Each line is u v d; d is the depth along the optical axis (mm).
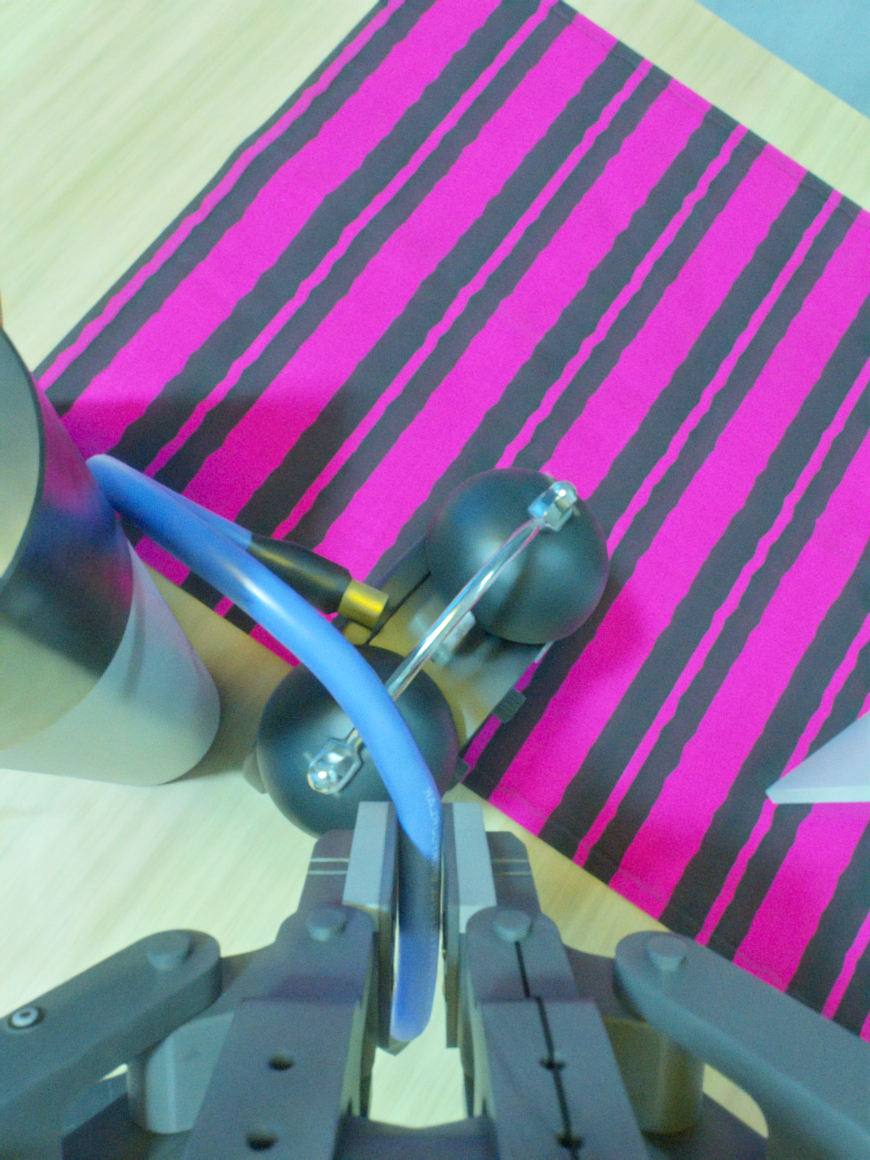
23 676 110
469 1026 112
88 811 322
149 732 207
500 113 421
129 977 101
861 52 1782
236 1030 86
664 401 395
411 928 149
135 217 381
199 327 372
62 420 354
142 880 319
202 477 357
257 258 384
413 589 230
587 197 416
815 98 453
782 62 456
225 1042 84
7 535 90
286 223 389
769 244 425
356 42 418
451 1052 320
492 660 230
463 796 343
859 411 410
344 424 371
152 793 326
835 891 354
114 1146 102
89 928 313
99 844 320
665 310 408
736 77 449
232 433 363
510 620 215
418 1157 78
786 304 418
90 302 369
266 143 396
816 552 385
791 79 454
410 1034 169
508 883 134
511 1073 80
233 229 385
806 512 391
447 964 121
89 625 122
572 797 347
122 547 137
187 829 325
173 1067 102
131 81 397
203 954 106
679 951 106
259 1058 82
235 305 377
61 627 111
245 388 368
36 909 312
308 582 213
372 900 121
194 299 375
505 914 113
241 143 393
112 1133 104
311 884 132
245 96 404
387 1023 123
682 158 430
